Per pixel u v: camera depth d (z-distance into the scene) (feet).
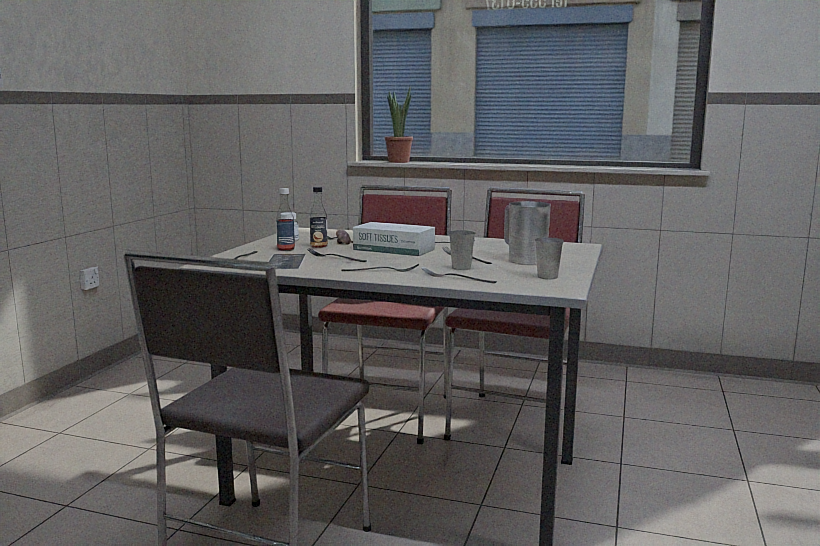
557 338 5.754
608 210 10.652
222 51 12.014
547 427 5.940
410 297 6.079
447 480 7.660
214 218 12.745
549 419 5.920
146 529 6.744
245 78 11.990
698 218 10.290
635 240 10.624
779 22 9.459
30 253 9.365
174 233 12.317
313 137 11.842
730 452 8.261
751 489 7.449
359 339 9.903
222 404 5.812
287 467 7.934
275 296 4.827
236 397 5.954
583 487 7.511
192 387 10.204
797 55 9.476
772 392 10.009
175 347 5.308
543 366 11.049
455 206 11.354
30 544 6.489
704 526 6.791
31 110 9.214
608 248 10.768
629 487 7.507
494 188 9.266
